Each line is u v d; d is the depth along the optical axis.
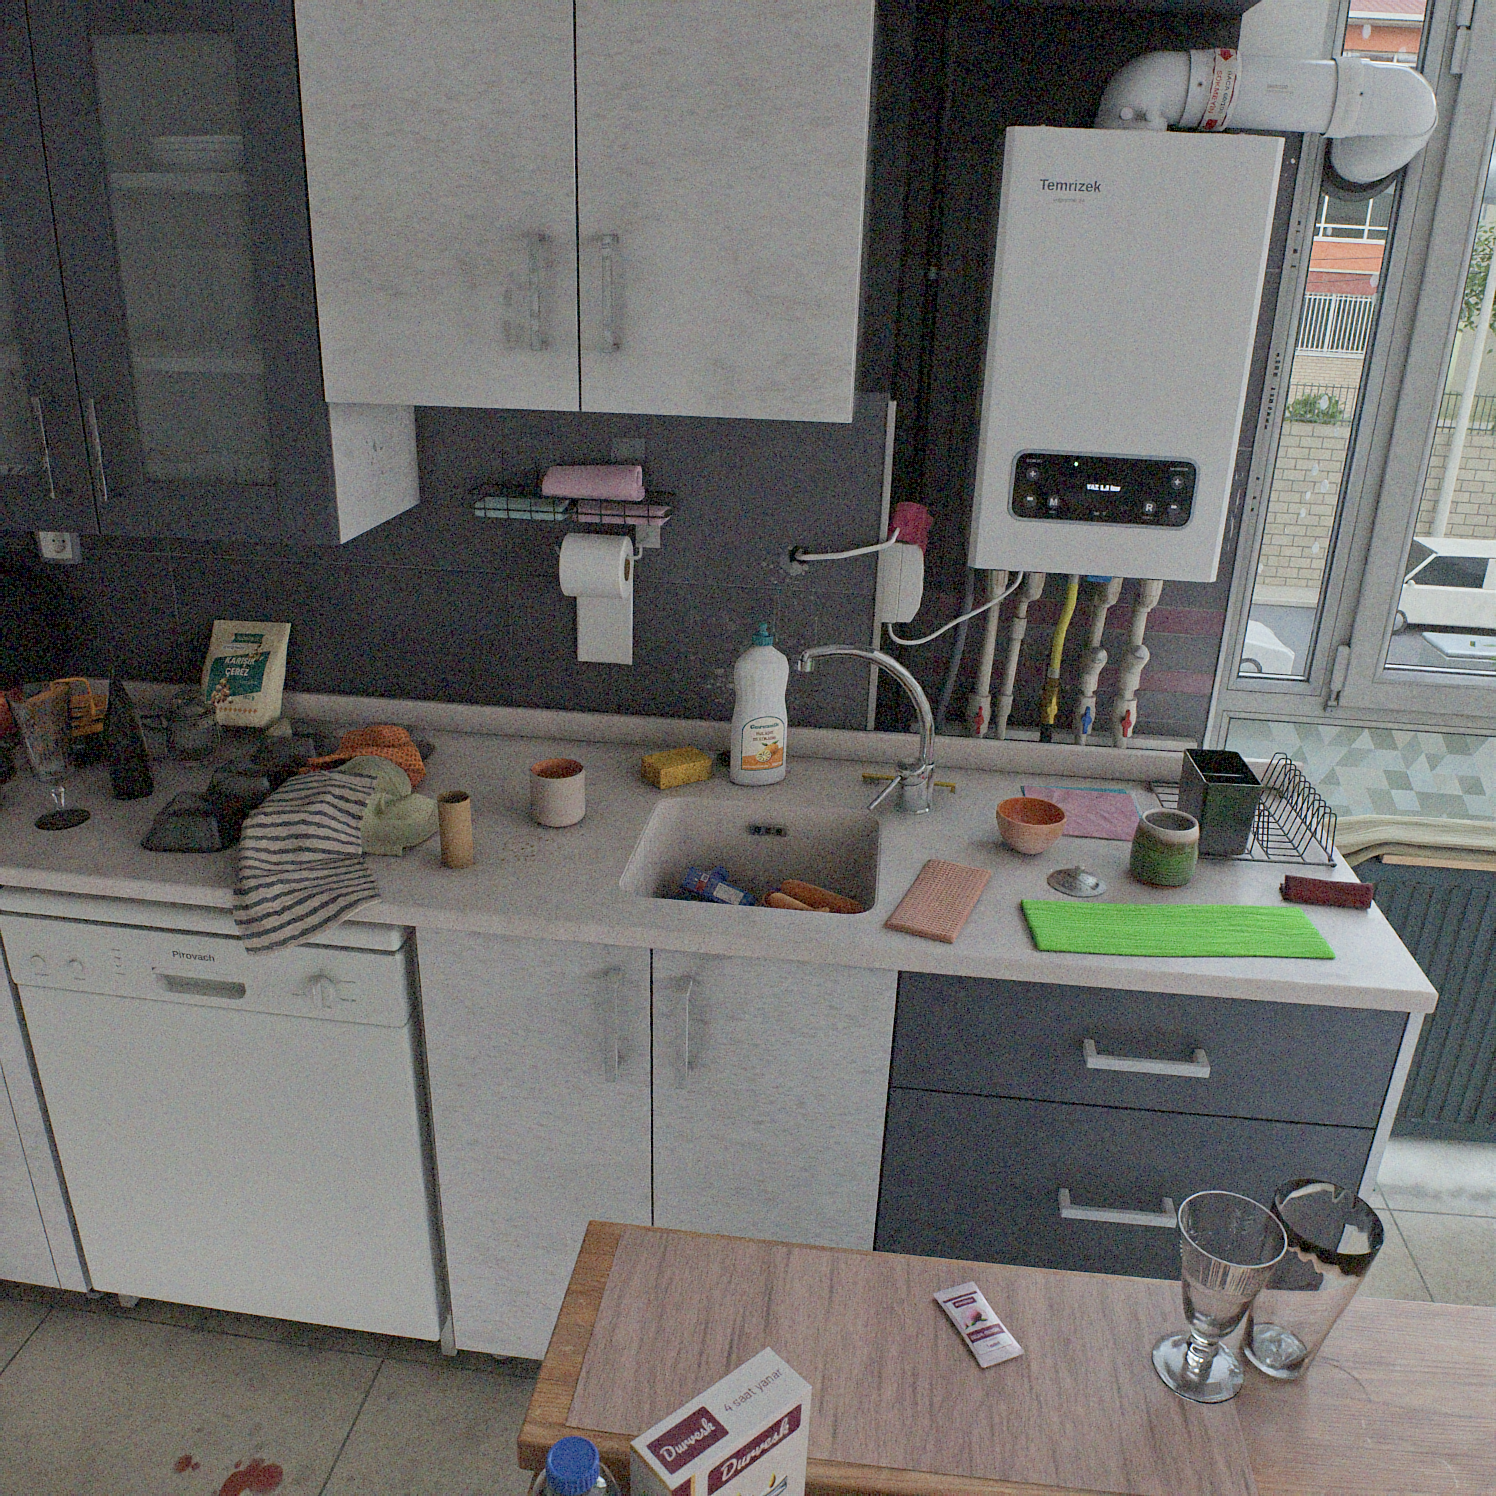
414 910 1.573
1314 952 1.516
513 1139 1.719
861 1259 1.118
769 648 1.887
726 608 2.012
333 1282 1.865
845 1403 0.973
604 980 1.601
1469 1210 2.345
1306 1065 1.522
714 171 1.474
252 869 1.604
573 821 1.797
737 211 1.488
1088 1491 0.904
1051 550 1.893
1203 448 1.810
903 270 2.050
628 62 1.440
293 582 2.088
